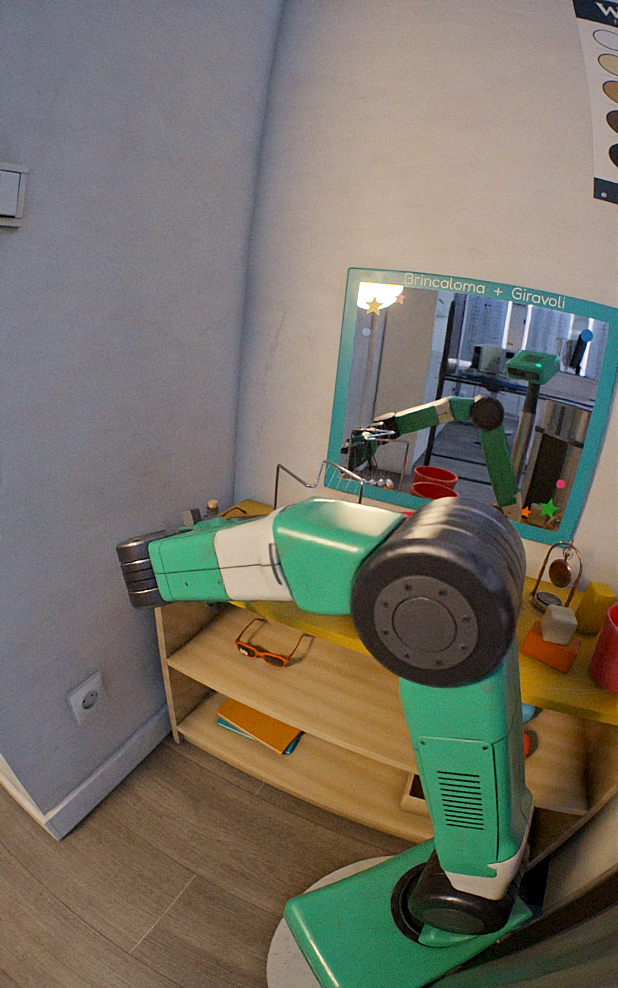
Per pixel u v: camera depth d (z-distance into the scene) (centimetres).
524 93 45.0
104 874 55.2
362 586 23.5
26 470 48.1
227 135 59.7
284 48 57.3
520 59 41.5
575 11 28.6
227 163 62.9
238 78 54.5
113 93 36.7
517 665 26.1
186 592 35.3
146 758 84.4
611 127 40.6
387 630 23.2
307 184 68.6
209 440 84.9
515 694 24.9
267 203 73.2
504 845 24.4
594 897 19.0
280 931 47.9
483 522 24.0
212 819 72.7
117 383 58.9
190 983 37.0
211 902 54.7
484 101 49.0
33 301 41.9
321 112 61.6
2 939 32.2
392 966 28.1
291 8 51.4
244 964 42.8
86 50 28.4
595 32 29.8
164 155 50.2
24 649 52.2
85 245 45.5
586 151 45.3
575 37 33.0
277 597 29.4
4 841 53.8
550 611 50.5
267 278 78.8
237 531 30.7
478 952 28.3
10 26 17.0
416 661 22.8
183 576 35.1
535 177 51.7
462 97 50.3
